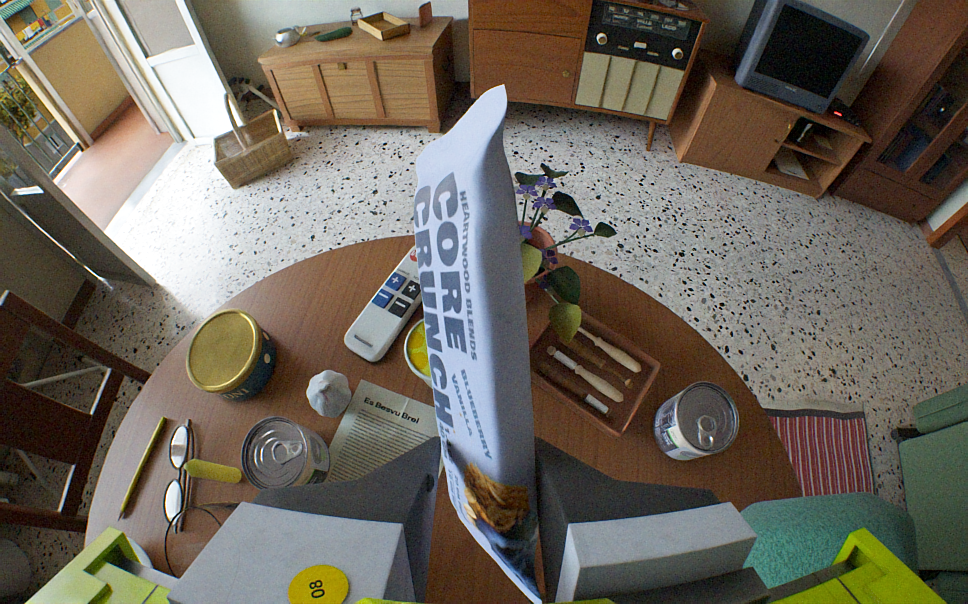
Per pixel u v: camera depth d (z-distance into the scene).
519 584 0.111
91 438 0.529
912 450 0.814
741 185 1.672
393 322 0.429
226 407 0.391
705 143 1.576
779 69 1.137
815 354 1.187
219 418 0.384
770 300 1.317
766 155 1.522
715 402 0.332
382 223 1.521
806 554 0.156
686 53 1.258
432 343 0.122
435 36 1.450
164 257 1.473
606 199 1.585
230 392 0.370
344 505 0.072
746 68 1.196
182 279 1.402
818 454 0.985
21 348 1.046
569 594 0.058
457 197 0.096
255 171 1.685
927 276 1.390
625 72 1.409
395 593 0.055
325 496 0.074
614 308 0.456
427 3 1.468
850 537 0.053
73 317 1.267
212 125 1.802
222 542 0.053
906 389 1.070
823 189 1.586
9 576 0.601
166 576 0.054
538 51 1.403
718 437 0.314
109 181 1.861
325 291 0.473
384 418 0.390
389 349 0.427
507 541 0.101
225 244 1.494
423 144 1.791
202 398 0.395
